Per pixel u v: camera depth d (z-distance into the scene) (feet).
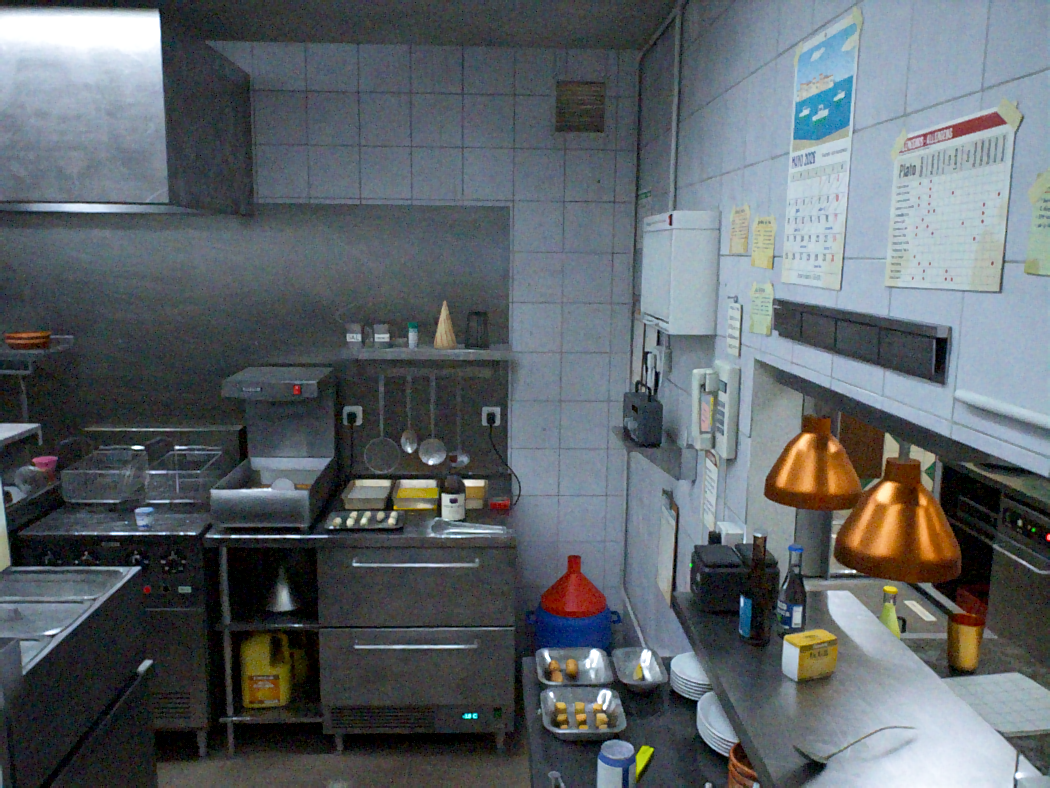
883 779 4.326
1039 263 3.087
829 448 5.310
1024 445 3.183
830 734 4.726
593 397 12.017
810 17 5.333
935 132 3.819
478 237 11.615
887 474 4.285
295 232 11.519
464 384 11.919
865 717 4.903
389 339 11.154
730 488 7.031
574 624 11.149
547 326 11.840
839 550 4.350
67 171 8.315
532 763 5.479
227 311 11.647
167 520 10.334
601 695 6.132
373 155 11.406
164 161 8.332
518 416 12.021
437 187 11.499
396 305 11.717
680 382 8.882
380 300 11.699
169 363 11.729
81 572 6.492
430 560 10.090
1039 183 3.093
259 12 9.756
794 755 4.524
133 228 11.435
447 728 10.593
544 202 11.579
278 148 11.349
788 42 5.723
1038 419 3.012
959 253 3.617
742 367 6.718
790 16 5.688
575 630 11.144
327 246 11.562
